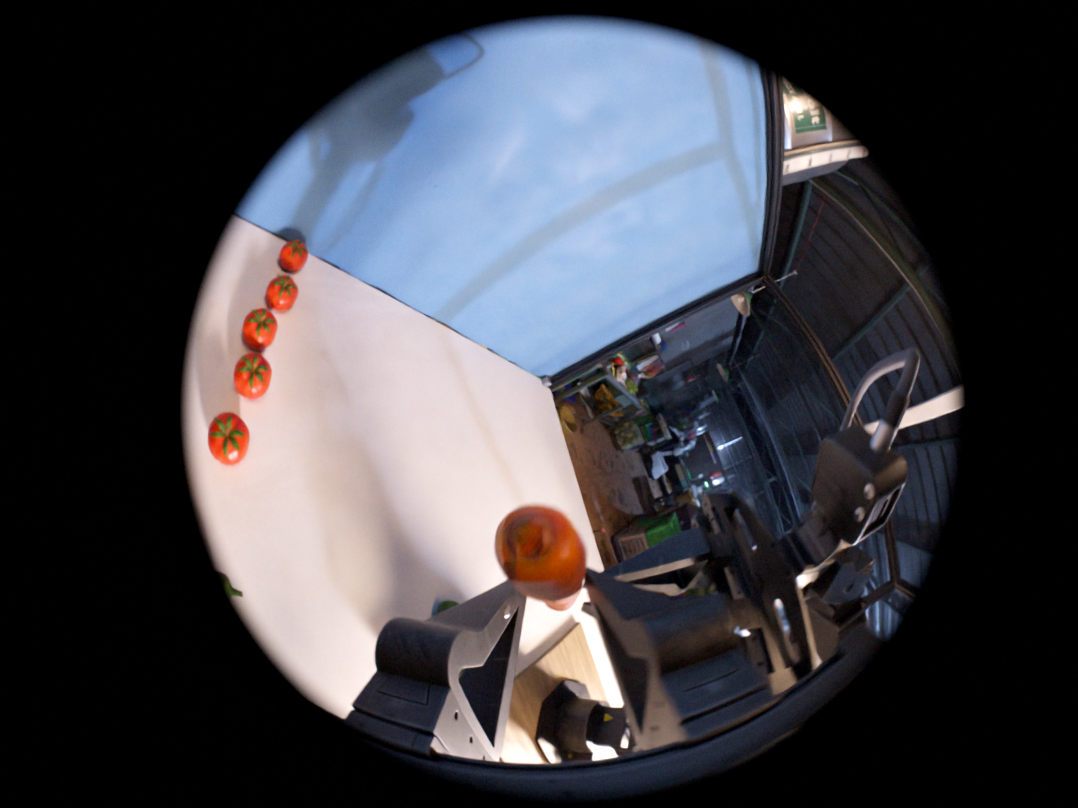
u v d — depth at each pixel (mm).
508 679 57
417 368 478
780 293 665
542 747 220
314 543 194
